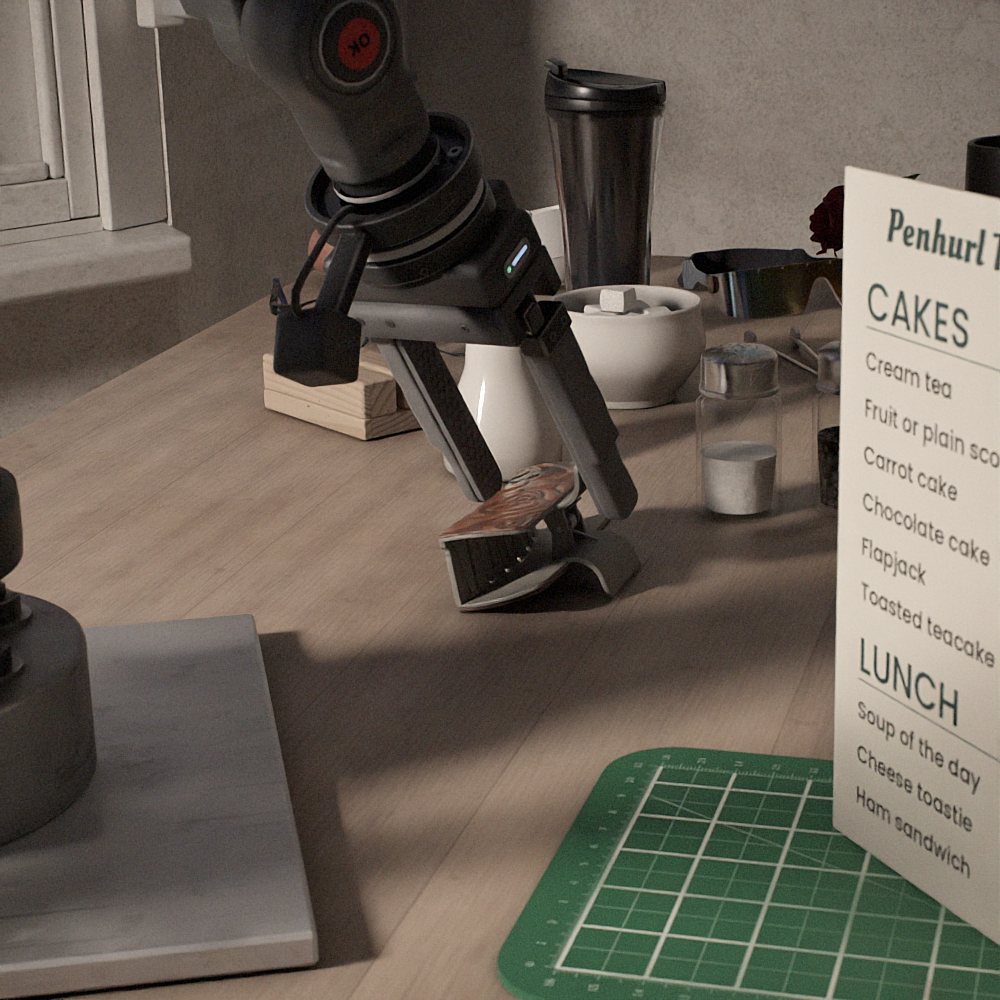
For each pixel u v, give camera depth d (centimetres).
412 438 115.4
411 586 92.5
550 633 86.6
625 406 119.6
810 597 89.7
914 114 199.4
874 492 63.2
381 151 78.7
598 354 117.3
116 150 155.8
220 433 117.5
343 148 78.4
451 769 74.2
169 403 124.1
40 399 157.2
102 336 159.4
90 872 64.8
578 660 83.6
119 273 151.4
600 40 205.6
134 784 70.8
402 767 74.5
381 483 107.4
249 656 81.7
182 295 163.6
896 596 62.9
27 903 63.0
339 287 78.6
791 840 67.6
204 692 78.4
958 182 200.1
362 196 84.9
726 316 142.1
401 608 89.9
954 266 57.9
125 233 156.2
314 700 80.5
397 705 79.8
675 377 118.8
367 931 63.3
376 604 90.4
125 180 156.9
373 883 66.2
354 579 93.6
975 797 60.7
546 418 107.0
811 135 202.6
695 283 148.2
